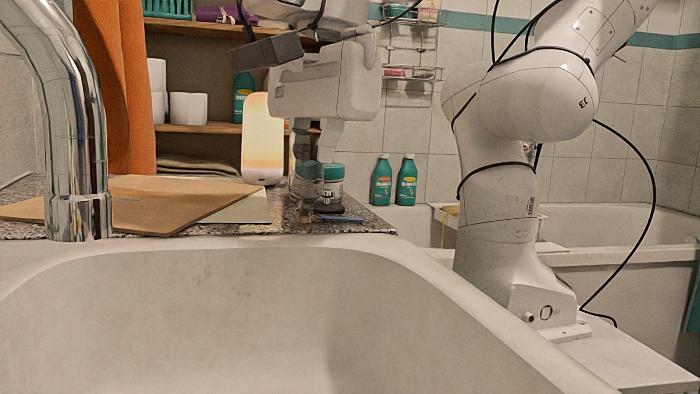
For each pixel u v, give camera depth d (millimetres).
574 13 708
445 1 2068
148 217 559
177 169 1667
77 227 210
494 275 725
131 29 934
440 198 2235
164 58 1822
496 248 721
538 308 744
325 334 518
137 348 474
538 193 727
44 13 195
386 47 2033
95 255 459
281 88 623
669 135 2426
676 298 1768
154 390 467
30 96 819
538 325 750
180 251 487
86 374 447
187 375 481
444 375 401
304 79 579
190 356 487
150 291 480
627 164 2475
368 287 510
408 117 2122
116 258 468
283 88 618
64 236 210
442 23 1962
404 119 2118
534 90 627
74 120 204
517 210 711
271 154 784
